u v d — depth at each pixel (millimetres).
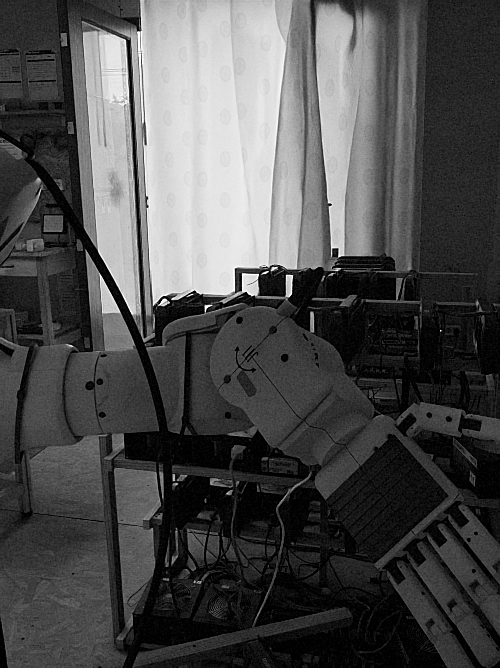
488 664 396
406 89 3460
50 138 4218
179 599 1777
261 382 496
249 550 2154
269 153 3549
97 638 1754
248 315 519
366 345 2272
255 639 1210
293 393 479
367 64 3476
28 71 4172
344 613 1292
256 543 2194
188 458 1635
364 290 2205
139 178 4055
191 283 4121
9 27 4137
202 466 1539
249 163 3605
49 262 4007
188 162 3942
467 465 1417
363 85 3493
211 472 1524
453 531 2186
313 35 3125
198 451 1582
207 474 1529
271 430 481
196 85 3647
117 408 559
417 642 1564
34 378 559
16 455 580
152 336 1803
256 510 2343
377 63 3516
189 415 549
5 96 4250
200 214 3813
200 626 1710
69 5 3192
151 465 1563
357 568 2046
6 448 575
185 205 4002
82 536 2255
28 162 372
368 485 473
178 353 572
